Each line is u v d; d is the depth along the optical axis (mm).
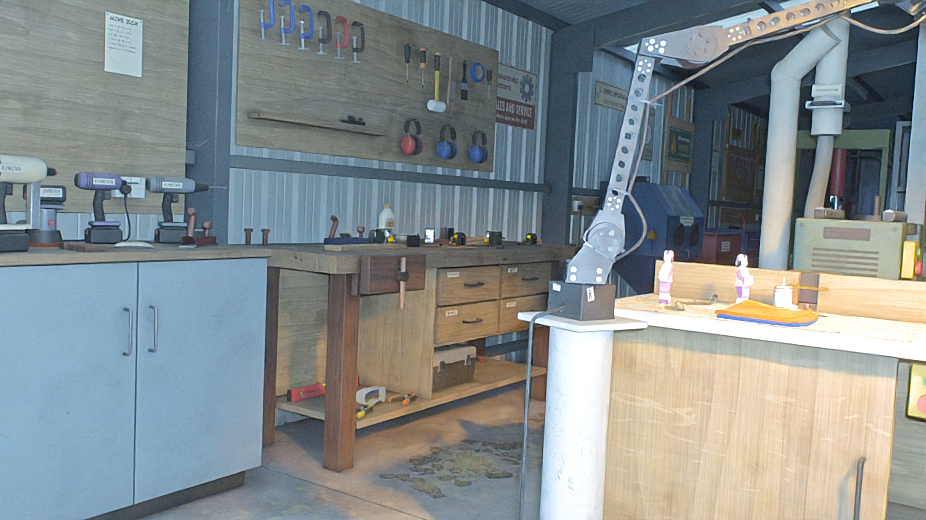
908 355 1480
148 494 2648
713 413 1729
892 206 5217
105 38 2931
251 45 3454
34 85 2739
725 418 1714
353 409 3297
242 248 2910
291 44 3636
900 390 1975
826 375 1598
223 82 3229
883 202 5443
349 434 3288
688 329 1714
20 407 2285
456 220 4975
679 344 1767
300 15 3667
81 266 2401
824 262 2307
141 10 3041
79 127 2879
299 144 3721
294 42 3650
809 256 2329
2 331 2229
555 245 4739
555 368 1536
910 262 2189
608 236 1510
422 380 3769
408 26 4292
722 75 7993
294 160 3748
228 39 3233
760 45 7042
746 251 8082
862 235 2247
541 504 1579
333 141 3900
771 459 1663
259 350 2989
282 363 3681
